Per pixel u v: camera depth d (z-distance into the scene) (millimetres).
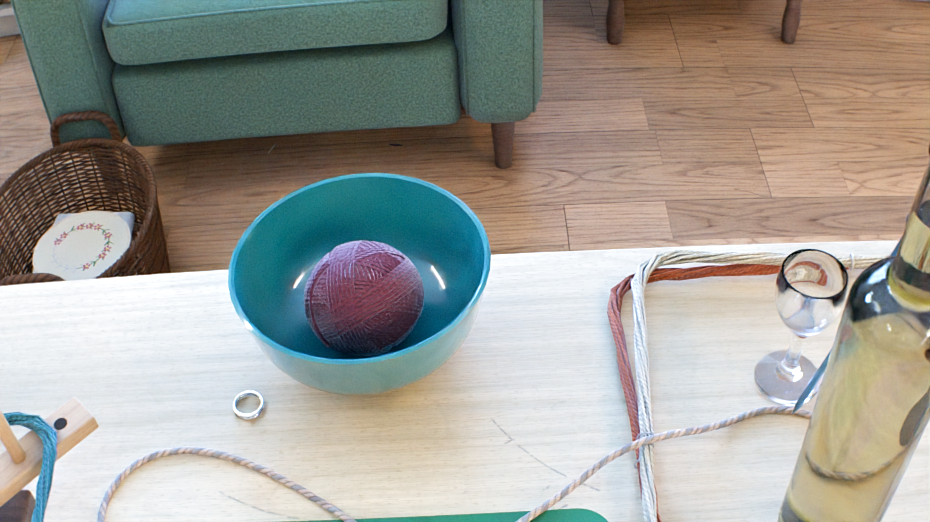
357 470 720
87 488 712
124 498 707
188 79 1751
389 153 2035
